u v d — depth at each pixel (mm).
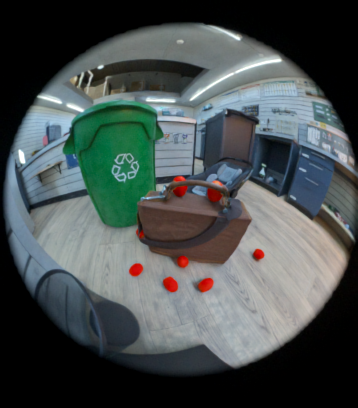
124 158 424
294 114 552
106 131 312
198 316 222
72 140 296
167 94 2435
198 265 431
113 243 499
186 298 293
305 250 347
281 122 836
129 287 308
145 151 512
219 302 266
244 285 312
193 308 254
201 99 2663
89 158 347
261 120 1334
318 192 479
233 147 1053
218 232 306
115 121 301
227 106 2008
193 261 450
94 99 1642
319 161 391
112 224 581
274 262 373
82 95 932
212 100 2427
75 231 504
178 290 324
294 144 716
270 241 509
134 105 293
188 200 342
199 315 225
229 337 113
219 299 278
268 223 664
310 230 487
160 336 139
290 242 457
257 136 1179
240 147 1050
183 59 690
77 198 923
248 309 206
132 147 428
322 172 383
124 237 551
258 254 405
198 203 332
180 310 247
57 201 806
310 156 498
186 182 283
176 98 2688
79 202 848
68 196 876
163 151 1097
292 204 904
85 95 1052
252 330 107
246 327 132
